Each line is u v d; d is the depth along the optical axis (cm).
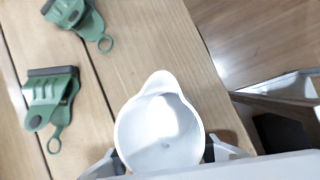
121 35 21.6
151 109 20.0
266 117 73.8
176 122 19.3
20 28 25.3
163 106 19.7
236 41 98.0
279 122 70.2
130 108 13.0
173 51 20.0
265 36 94.6
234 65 98.0
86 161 22.3
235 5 98.5
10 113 25.4
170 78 11.2
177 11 20.0
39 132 24.1
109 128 21.7
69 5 20.0
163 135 19.6
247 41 96.6
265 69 94.3
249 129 81.8
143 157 13.6
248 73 96.2
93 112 22.2
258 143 80.8
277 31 93.3
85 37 22.1
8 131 25.4
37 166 24.1
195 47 19.4
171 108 19.4
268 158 8.2
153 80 11.6
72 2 19.9
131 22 21.3
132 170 11.4
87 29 21.9
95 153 22.1
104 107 21.9
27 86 21.3
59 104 20.8
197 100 19.3
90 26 21.8
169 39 20.1
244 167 7.8
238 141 18.2
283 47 92.5
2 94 25.8
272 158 8.1
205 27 102.1
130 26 21.3
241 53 97.2
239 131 18.2
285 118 69.7
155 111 19.9
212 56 100.8
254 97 50.2
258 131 79.0
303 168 7.2
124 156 11.8
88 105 22.4
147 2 20.8
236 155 9.8
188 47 19.6
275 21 93.6
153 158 14.1
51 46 24.0
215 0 101.1
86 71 22.6
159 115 19.8
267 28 94.4
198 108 19.2
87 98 22.5
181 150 15.2
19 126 25.0
